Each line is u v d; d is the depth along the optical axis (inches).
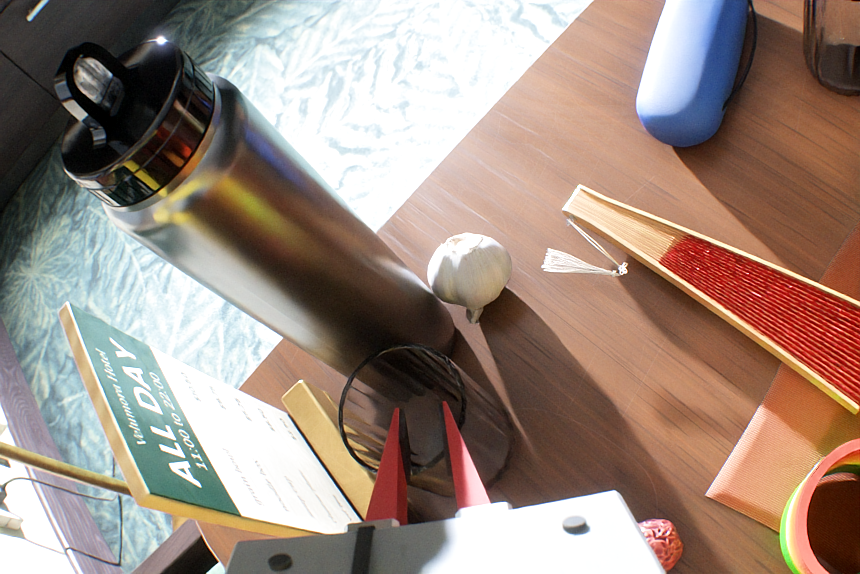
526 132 19.53
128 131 9.00
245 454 12.93
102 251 69.37
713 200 16.67
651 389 15.46
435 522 7.00
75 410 62.03
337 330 13.71
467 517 7.01
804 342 13.85
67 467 36.36
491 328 17.56
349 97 64.27
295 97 67.09
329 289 12.74
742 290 14.87
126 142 8.91
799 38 17.46
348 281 13.06
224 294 11.99
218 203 9.98
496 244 16.85
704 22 16.95
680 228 15.99
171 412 11.55
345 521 14.48
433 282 16.86
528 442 16.05
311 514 13.26
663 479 14.54
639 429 15.20
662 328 15.93
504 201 18.89
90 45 8.71
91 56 8.83
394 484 8.88
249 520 10.91
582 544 6.16
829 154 15.88
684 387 15.19
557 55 20.25
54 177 79.26
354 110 63.33
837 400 13.32
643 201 17.39
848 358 13.41
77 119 9.74
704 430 14.62
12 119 74.38
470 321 17.51
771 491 13.45
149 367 12.17
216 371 57.29
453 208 19.39
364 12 68.74
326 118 64.25
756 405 14.37
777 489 13.42
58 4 70.65
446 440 10.50
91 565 49.63
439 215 19.46
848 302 13.78
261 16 75.28
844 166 15.60
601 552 5.97
